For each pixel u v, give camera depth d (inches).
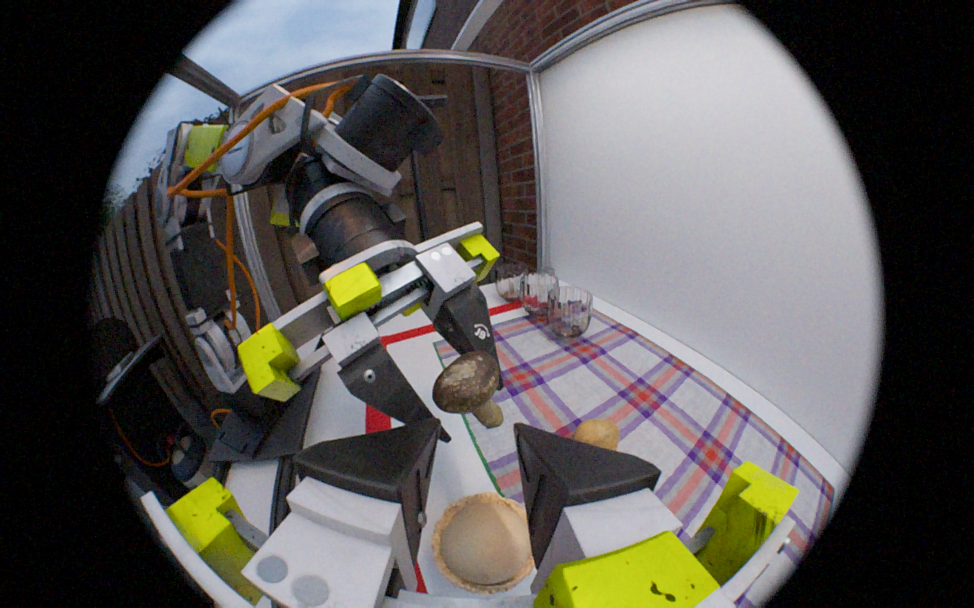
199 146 1.99
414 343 16.78
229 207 3.57
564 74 13.81
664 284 13.94
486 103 33.73
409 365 14.47
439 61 13.32
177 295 19.38
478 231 6.16
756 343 7.50
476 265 5.92
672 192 10.99
